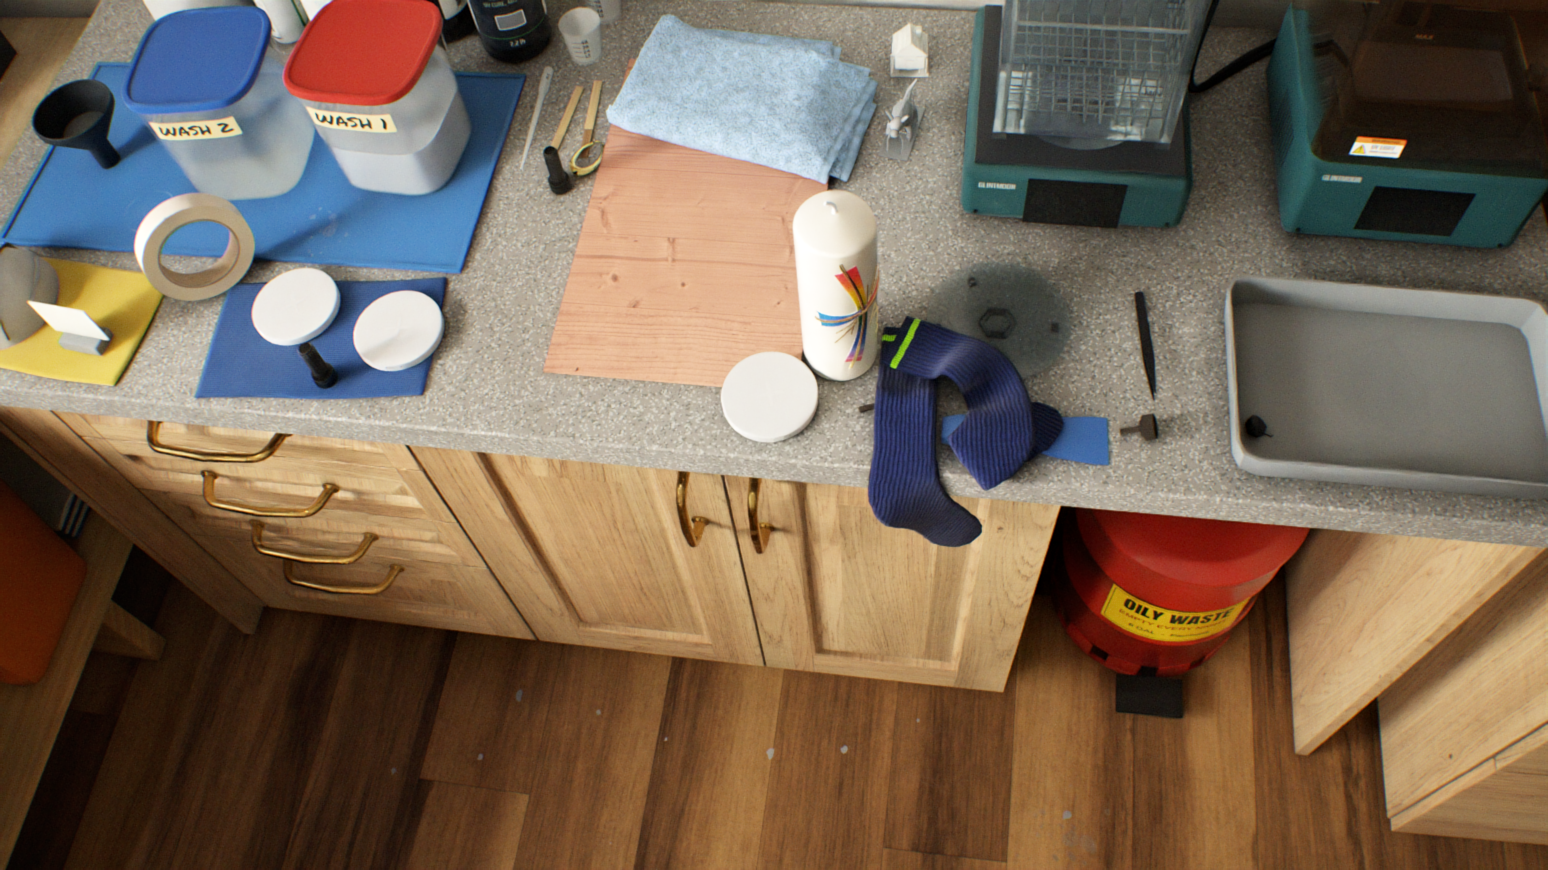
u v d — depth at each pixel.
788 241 1.212
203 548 1.646
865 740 1.817
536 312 1.194
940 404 1.110
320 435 1.183
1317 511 1.037
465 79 1.362
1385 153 1.054
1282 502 1.038
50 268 1.257
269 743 1.876
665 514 1.335
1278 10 1.318
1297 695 1.774
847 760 1.804
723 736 1.835
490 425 1.133
